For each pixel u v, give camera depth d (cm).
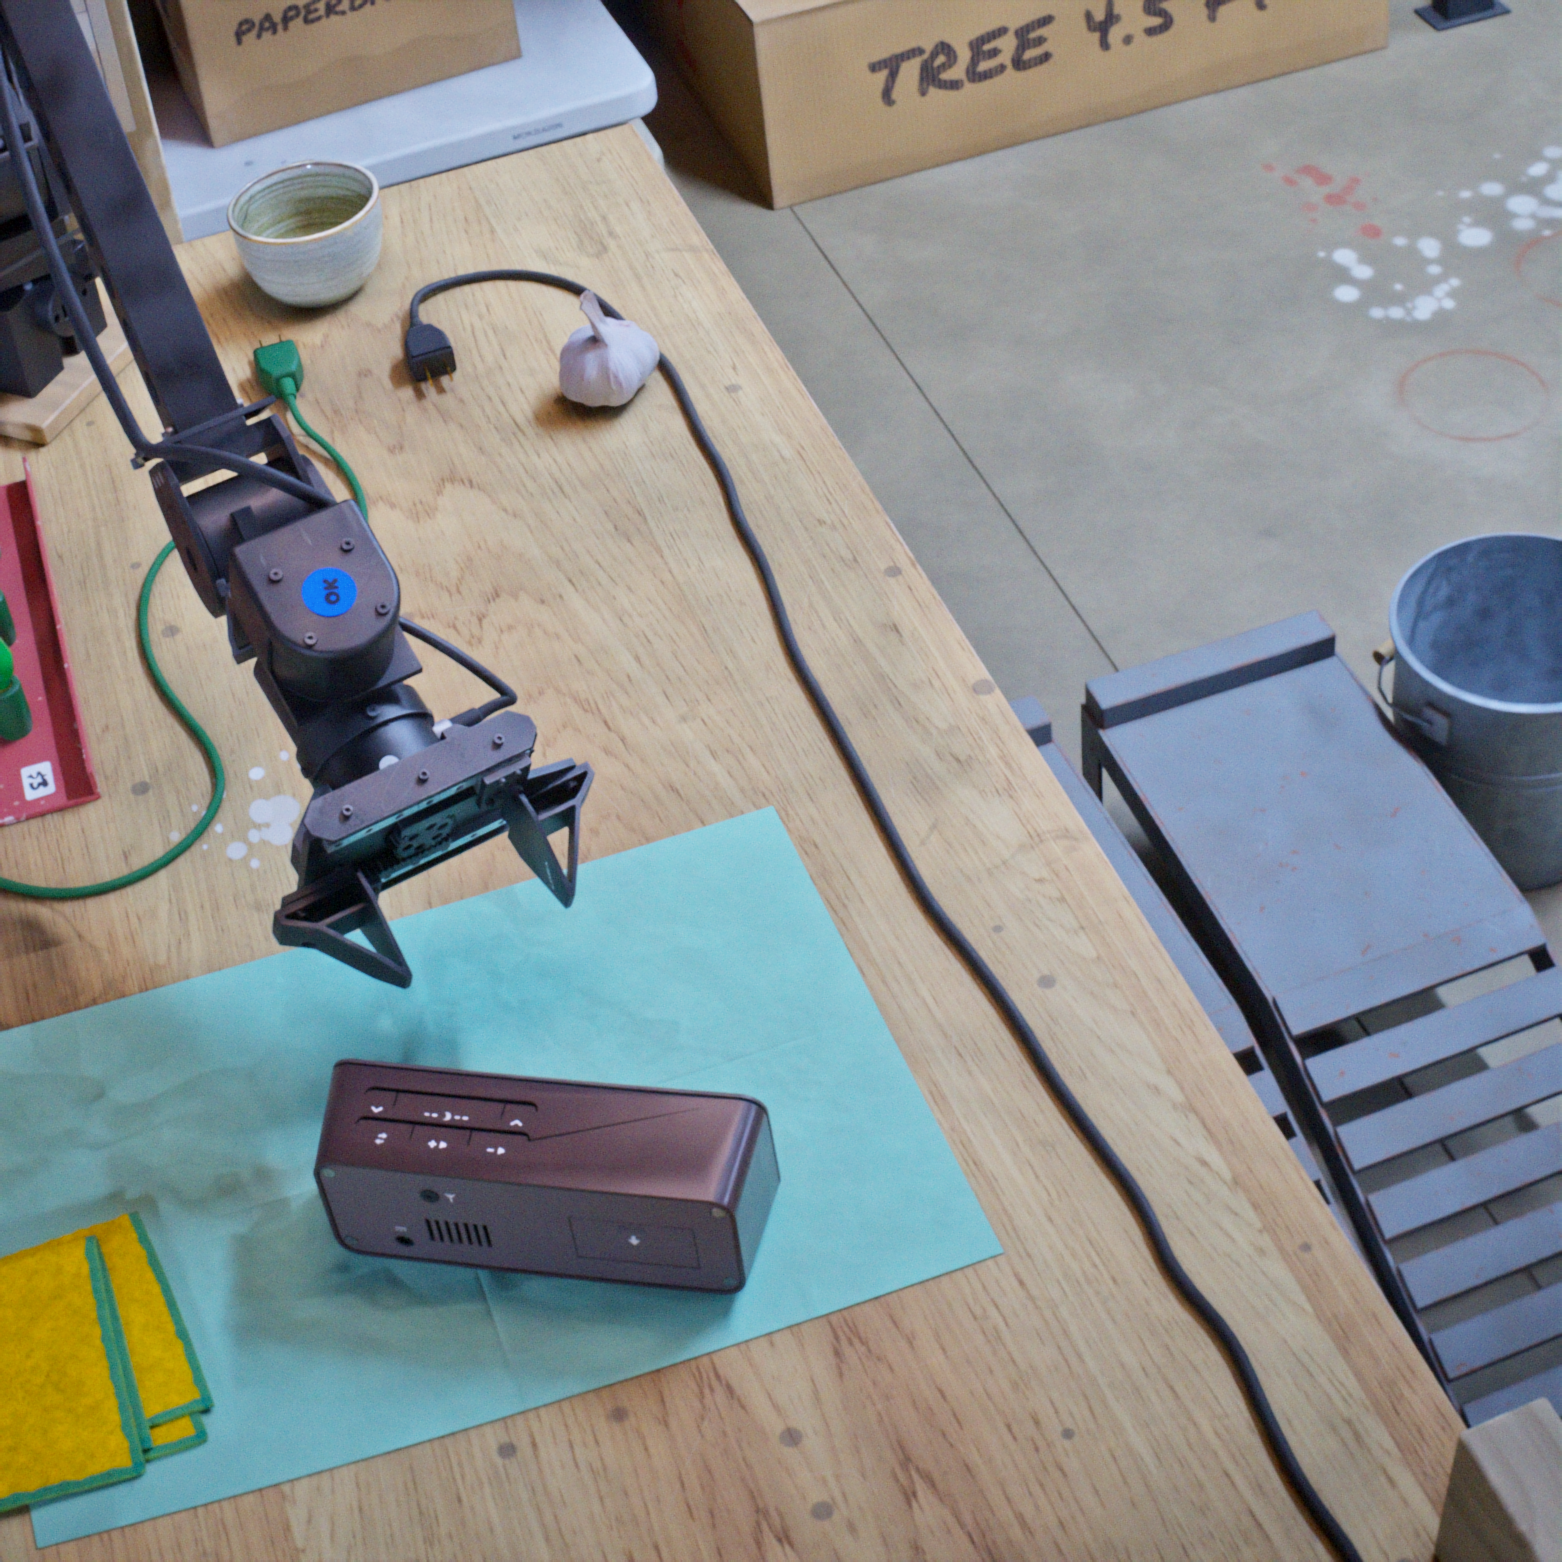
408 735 119.1
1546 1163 196.1
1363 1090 201.2
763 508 153.3
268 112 328.0
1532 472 279.6
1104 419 296.9
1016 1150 114.5
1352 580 269.8
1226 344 305.2
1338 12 348.9
